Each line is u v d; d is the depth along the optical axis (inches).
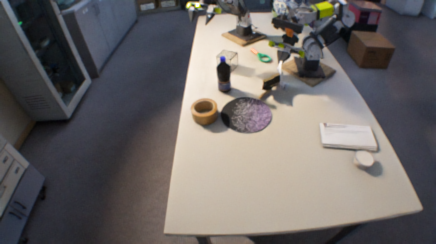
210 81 41.52
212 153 30.07
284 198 24.43
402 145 59.00
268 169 27.43
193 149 30.83
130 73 102.14
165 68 101.57
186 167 28.86
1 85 66.70
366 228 44.40
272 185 25.81
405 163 54.47
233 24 59.96
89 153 69.72
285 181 25.96
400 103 71.97
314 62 38.64
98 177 62.75
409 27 122.20
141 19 156.93
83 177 63.03
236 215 23.69
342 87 37.17
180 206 25.06
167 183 59.92
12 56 59.41
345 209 22.29
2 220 41.40
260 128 32.18
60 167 66.30
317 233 45.94
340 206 22.66
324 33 34.82
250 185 26.16
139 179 61.45
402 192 22.23
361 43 85.98
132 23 141.11
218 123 33.84
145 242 48.55
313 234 45.94
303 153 28.48
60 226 51.68
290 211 23.23
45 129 80.58
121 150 69.57
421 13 144.47
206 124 33.69
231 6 44.93
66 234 50.08
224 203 24.87
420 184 48.96
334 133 29.60
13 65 61.95
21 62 61.28
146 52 115.64
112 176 62.73
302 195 24.38
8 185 45.07
